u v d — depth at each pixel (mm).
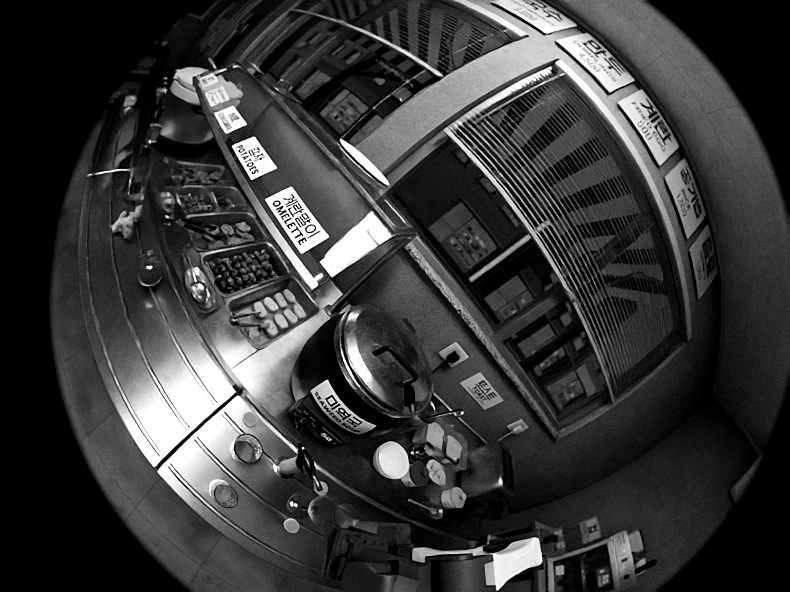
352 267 831
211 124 233
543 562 153
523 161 625
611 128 477
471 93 545
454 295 839
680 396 723
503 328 866
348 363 403
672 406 756
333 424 421
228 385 395
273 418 414
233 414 363
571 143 548
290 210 311
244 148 278
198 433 256
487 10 337
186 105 270
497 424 967
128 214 214
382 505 495
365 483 475
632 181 578
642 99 338
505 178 659
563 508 1092
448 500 587
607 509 789
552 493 1173
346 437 428
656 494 542
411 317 855
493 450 796
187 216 420
